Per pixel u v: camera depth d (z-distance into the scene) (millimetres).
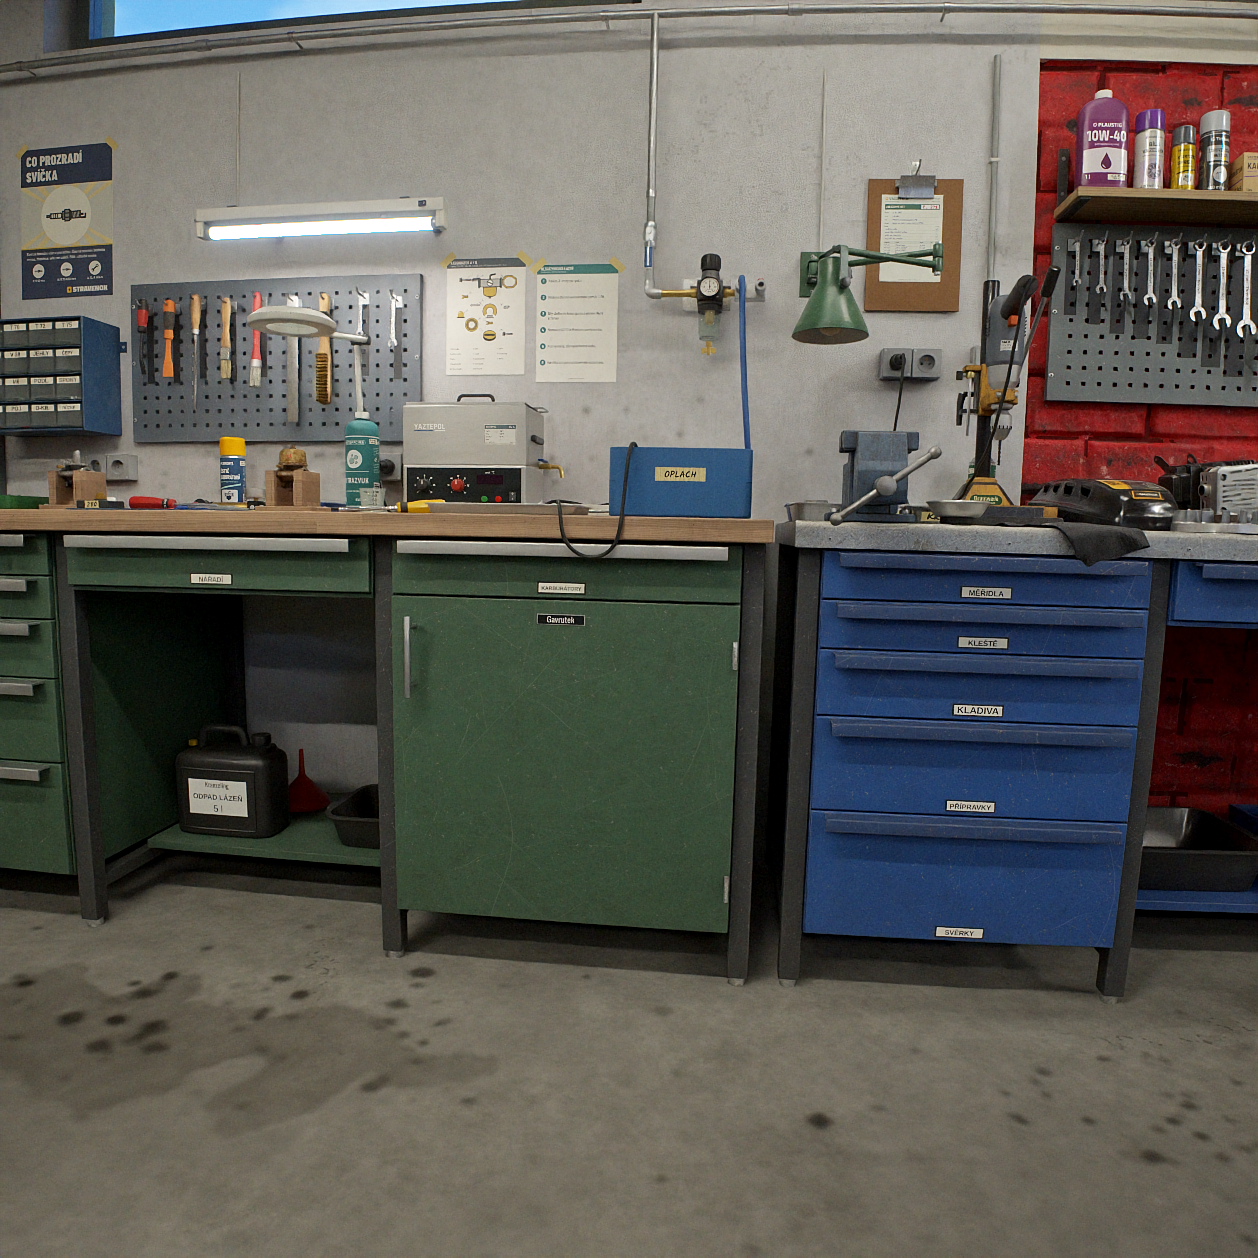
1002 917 1564
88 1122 1195
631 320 2162
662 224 2125
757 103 2065
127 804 1948
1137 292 2001
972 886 1563
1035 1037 1480
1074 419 2077
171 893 1991
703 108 2080
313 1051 1401
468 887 1662
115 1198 1056
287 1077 1328
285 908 1938
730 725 1566
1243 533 1562
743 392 1906
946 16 1990
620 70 2090
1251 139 1953
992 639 1506
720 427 2169
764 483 2174
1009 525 1559
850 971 1715
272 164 2214
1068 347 2034
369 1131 1215
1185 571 1456
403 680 1626
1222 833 1919
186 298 2263
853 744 1557
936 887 1571
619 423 2196
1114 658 1575
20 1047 1360
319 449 2292
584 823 1620
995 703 1520
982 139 2017
